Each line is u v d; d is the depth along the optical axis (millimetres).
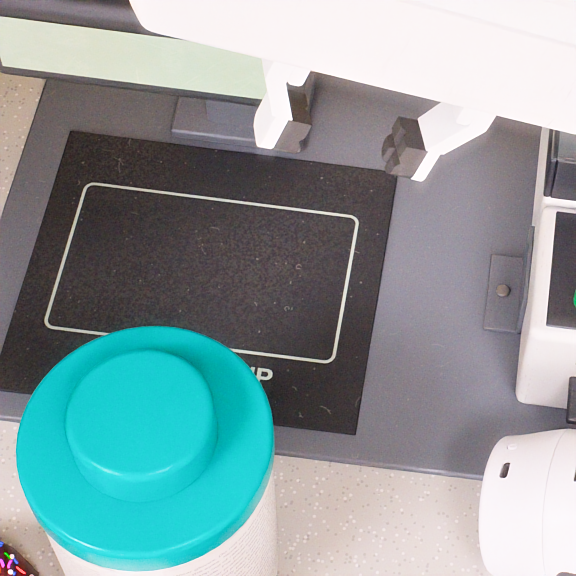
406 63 538
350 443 837
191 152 931
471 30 535
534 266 824
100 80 657
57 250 886
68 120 939
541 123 574
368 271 895
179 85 654
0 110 946
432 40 534
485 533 761
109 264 884
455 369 867
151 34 627
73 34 631
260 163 931
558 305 797
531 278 840
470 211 927
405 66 539
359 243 905
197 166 926
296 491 826
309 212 914
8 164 925
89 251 887
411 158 585
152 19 502
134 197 910
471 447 842
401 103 967
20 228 894
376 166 939
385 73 539
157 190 914
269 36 517
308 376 855
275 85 543
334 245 903
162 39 628
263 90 651
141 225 900
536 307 798
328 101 963
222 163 928
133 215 903
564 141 856
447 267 904
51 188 911
